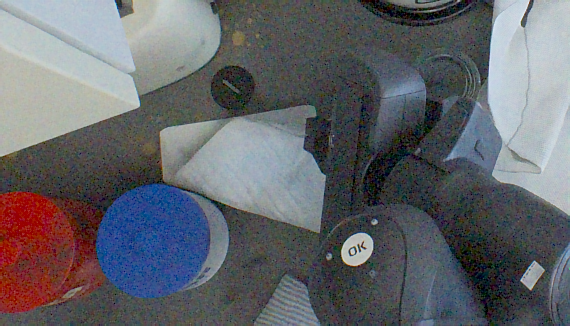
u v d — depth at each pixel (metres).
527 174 1.042
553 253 0.735
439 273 0.685
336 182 0.918
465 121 0.854
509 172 1.042
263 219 1.036
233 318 1.015
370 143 0.863
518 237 0.750
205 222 0.931
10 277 0.901
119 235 0.928
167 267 0.921
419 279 0.673
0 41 0.369
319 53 1.074
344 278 0.681
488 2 1.043
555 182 1.038
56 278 0.900
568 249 0.739
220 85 1.057
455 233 0.781
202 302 1.019
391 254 0.681
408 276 0.672
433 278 0.677
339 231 0.708
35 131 0.507
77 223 0.938
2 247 0.891
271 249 1.030
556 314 0.733
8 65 0.392
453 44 1.075
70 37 0.453
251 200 1.016
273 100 1.063
